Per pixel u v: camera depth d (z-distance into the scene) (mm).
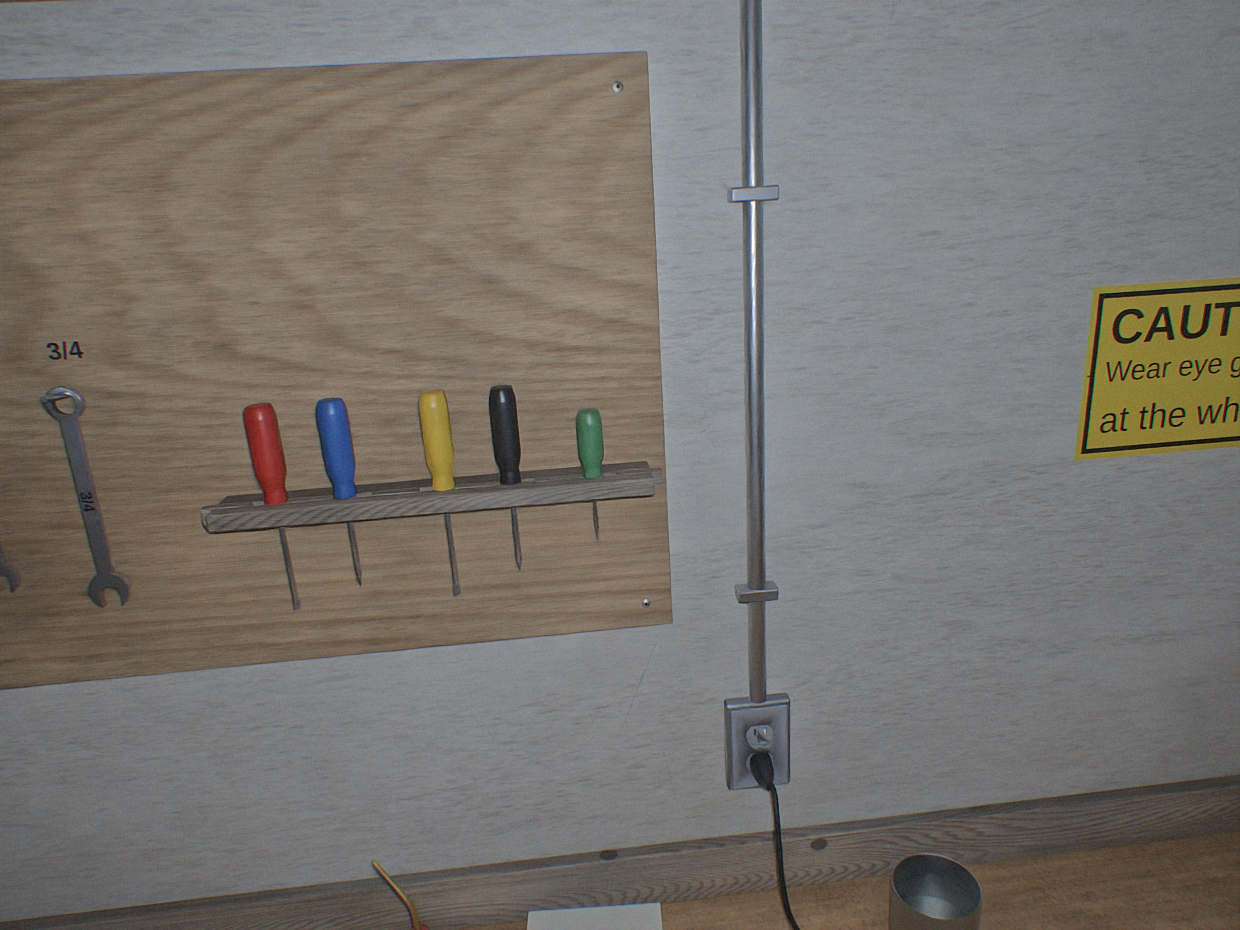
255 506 845
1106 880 1098
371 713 1001
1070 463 993
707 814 1094
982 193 887
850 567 1006
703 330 902
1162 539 1037
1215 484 1021
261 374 850
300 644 943
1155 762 1142
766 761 1029
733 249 879
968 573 1024
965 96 856
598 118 809
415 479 899
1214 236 927
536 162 816
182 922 1034
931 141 866
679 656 1019
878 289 907
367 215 815
